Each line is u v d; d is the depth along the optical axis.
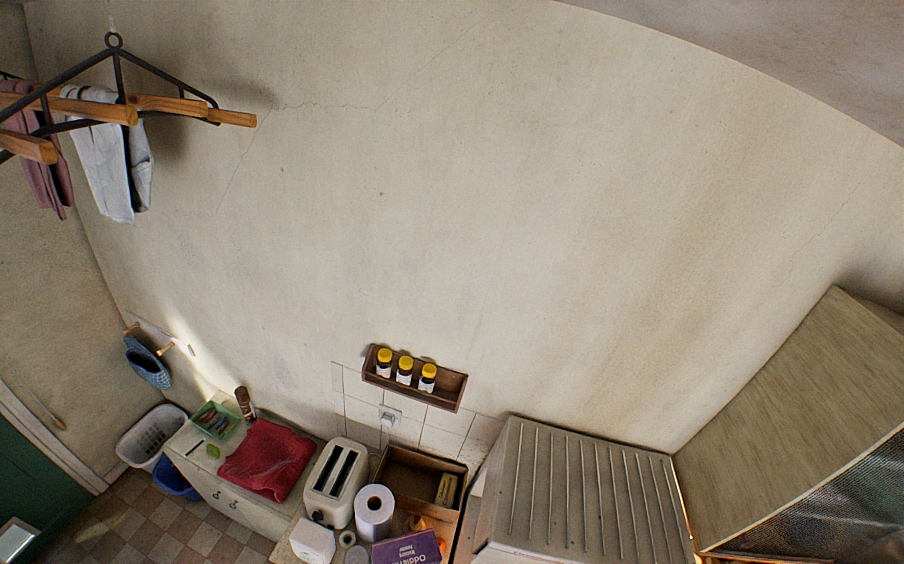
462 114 0.562
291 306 0.923
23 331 0.879
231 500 1.120
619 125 0.509
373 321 0.869
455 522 1.036
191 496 1.387
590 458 0.824
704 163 0.500
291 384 1.148
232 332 1.085
